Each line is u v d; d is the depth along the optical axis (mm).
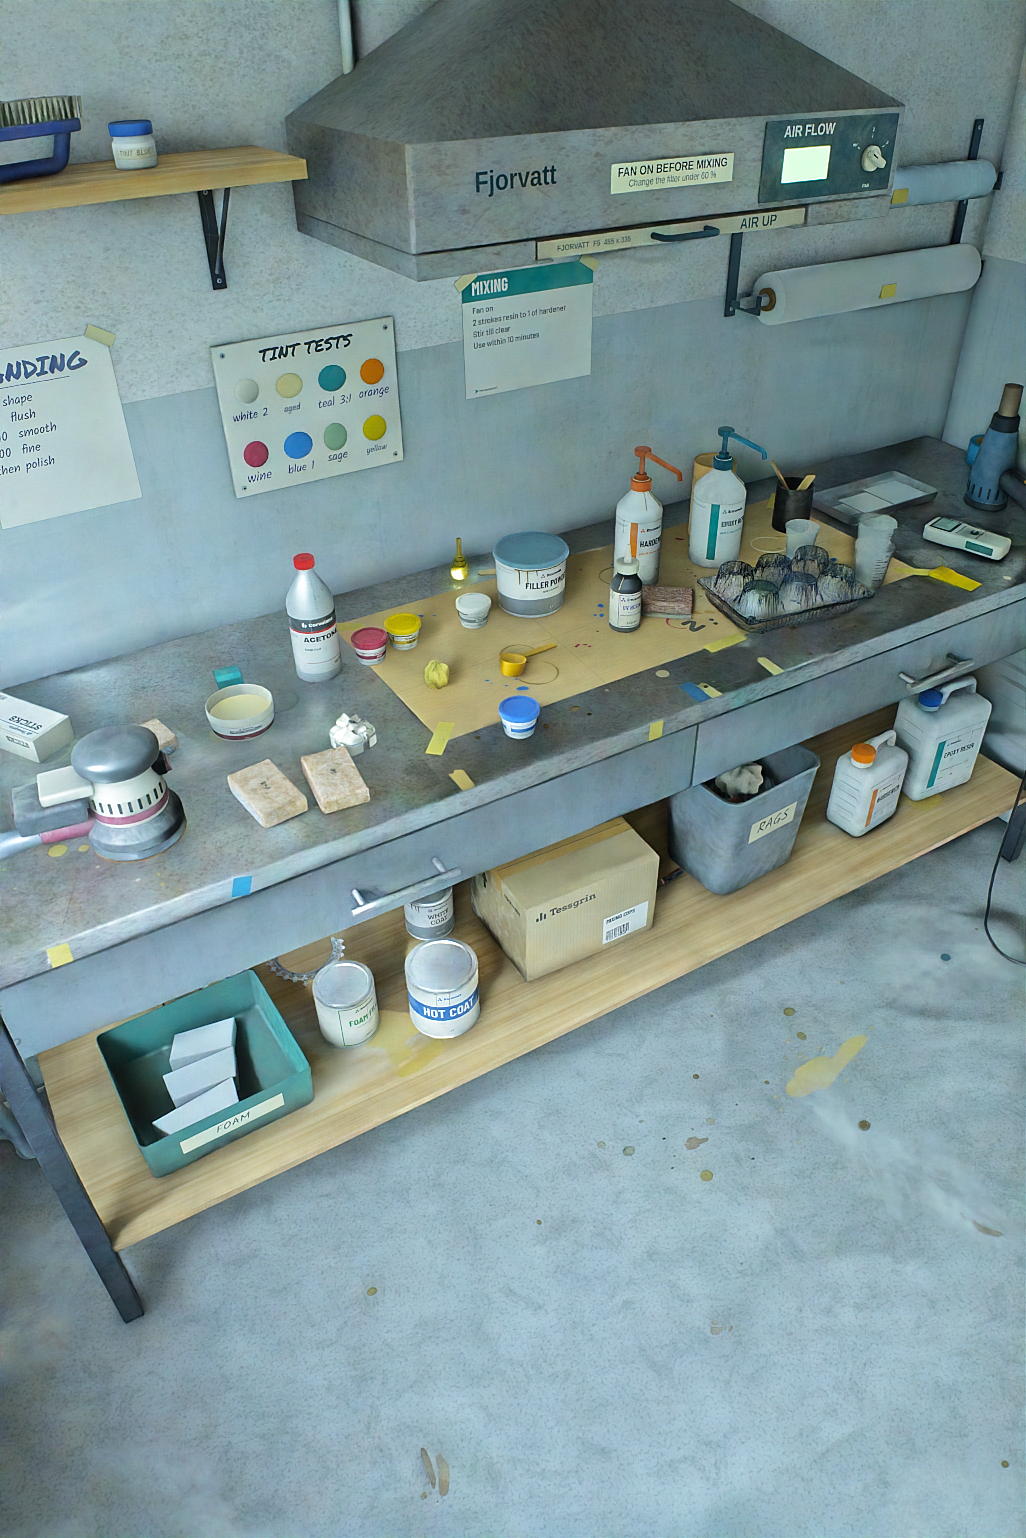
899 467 2338
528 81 1254
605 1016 2263
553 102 1260
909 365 2347
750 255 1974
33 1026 1326
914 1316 1738
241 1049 1939
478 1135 2036
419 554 1948
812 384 2227
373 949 2137
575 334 1872
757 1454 1577
